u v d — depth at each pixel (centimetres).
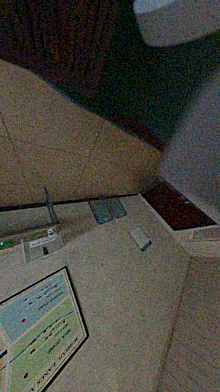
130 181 205.3
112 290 116.9
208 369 83.6
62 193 144.9
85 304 98.0
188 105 20.6
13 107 47.9
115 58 11.1
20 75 40.4
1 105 45.9
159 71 13.6
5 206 121.7
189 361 91.4
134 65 12.2
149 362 92.5
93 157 99.8
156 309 125.8
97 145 87.8
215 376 79.3
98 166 116.8
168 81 15.2
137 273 146.2
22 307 79.2
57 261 110.4
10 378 60.3
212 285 152.4
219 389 73.7
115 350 87.6
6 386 58.4
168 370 91.1
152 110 18.6
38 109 51.8
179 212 242.5
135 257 163.4
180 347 102.2
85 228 155.2
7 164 73.2
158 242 218.9
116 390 74.9
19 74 40.1
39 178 98.9
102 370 77.7
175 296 150.6
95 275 118.8
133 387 79.3
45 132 63.0
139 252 174.5
